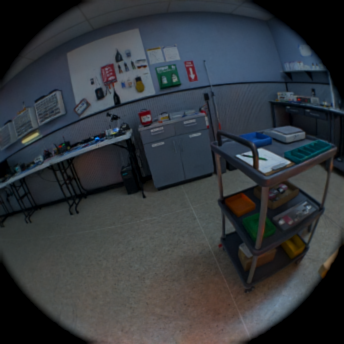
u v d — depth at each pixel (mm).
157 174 2278
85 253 1501
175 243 1456
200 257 1239
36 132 2254
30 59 1656
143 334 671
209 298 869
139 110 2471
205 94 2468
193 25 2033
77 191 2791
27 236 1878
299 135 693
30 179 2562
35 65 1850
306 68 1661
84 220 2106
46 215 2438
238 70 2404
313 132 2240
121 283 1121
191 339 595
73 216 2256
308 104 1726
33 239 1798
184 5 1672
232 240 1129
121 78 2252
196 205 1917
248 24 2030
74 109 2288
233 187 2049
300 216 685
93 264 1347
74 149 2144
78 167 2642
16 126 2081
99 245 1600
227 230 1433
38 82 2000
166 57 2229
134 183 2470
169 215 1866
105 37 1936
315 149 556
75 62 2014
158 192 2401
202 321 711
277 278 806
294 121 2721
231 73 2418
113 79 2198
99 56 2055
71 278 1174
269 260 831
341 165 1324
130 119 2499
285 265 735
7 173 2223
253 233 725
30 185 2606
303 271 733
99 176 2750
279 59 2338
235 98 2564
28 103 2091
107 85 2259
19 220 2425
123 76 2245
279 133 748
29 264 1305
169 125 2072
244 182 2080
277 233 665
